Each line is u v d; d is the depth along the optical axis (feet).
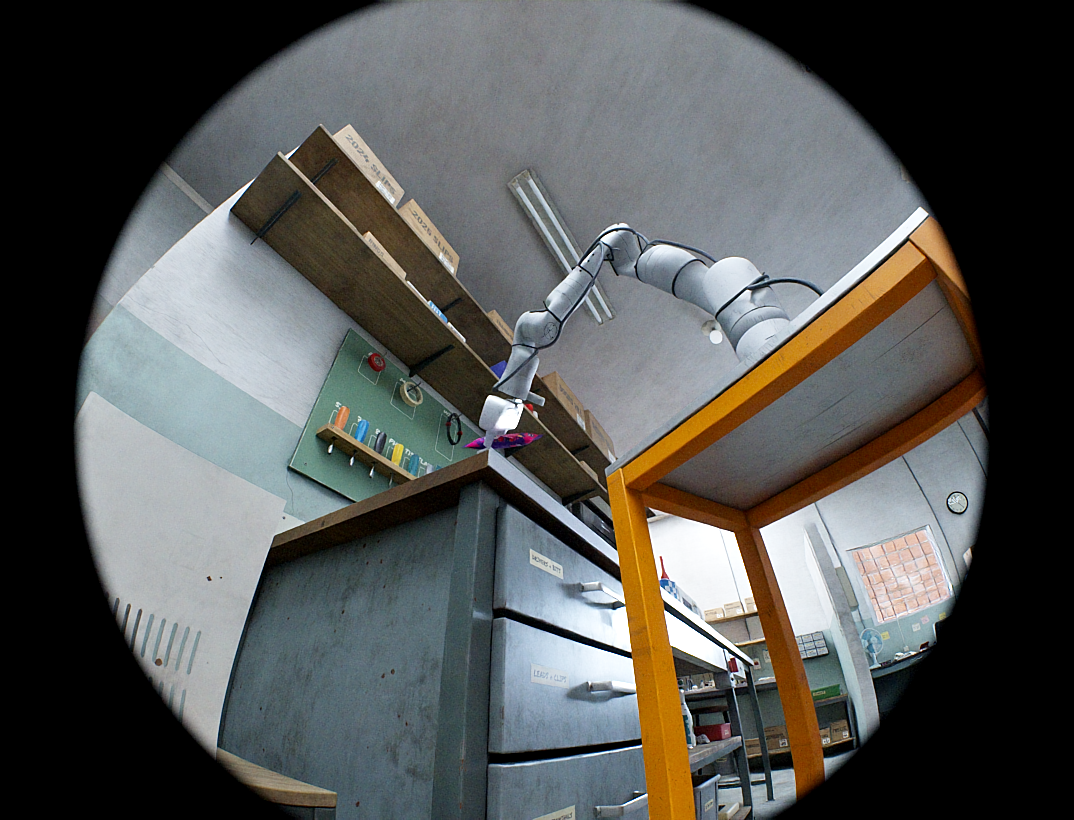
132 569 1.007
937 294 1.058
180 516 1.198
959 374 1.328
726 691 5.620
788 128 6.586
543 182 7.593
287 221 3.848
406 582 1.932
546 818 1.281
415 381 5.541
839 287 1.100
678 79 6.111
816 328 1.145
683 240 8.524
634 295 9.637
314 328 4.278
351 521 2.187
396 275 4.410
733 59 5.739
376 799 1.355
